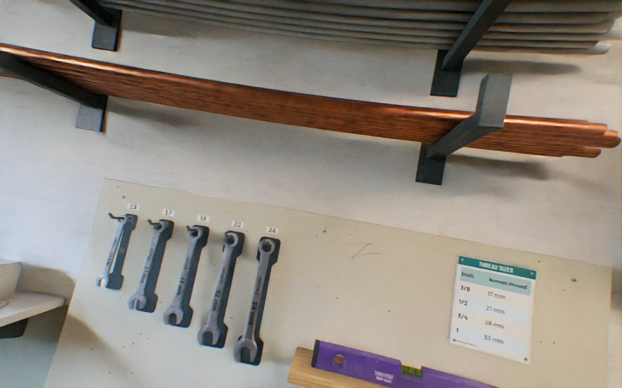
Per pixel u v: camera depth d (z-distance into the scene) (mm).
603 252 597
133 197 675
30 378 695
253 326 590
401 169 647
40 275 713
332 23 598
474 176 631
